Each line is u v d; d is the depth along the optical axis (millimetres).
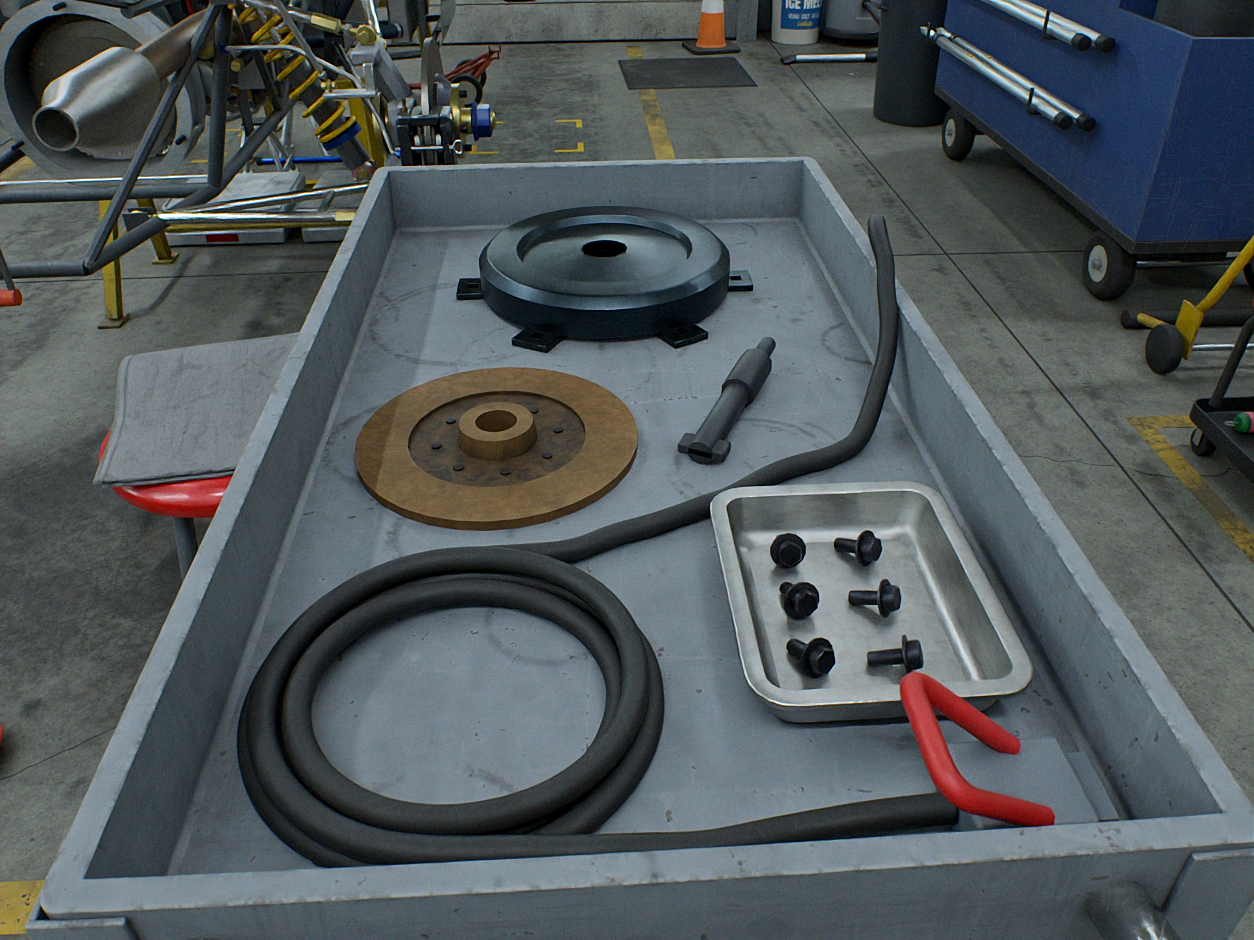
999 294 2764
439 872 329
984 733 405
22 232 3193
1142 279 2849
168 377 1296
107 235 1500
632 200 964
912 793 426
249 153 1921
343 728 456
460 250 924
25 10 1697
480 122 1582
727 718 461
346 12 2513
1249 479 1889
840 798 424
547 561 515
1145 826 342
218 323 2633
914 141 3953
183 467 1183
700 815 417
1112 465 2069
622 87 4670
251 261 2977
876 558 538
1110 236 2583
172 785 402
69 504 1970
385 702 469
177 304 2733
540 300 760
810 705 429
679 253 833
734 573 500
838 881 334
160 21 1802
